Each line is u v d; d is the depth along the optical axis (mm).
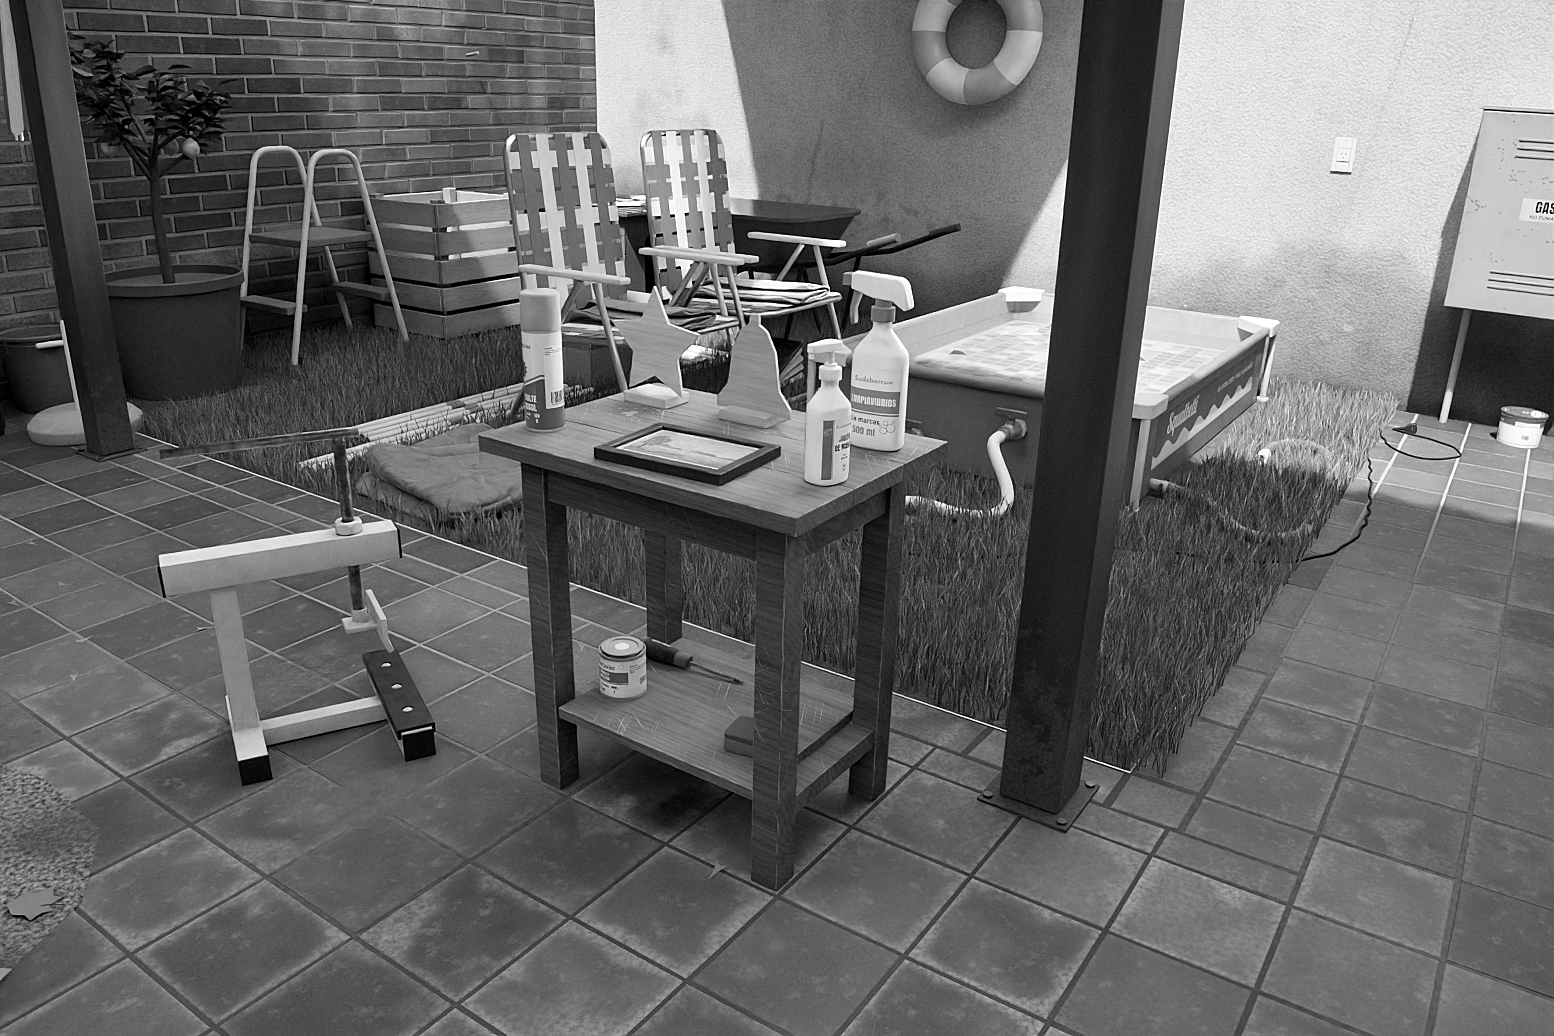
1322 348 4255
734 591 2462
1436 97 3803
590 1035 1320
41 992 1342
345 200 4813
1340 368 4238
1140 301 1504
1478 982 1417
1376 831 1723
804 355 4643
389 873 1584
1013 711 1731
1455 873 1627
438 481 2892
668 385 1748
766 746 1498
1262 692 2135
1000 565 2569
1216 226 4347
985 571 2562
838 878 1603
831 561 2559
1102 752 1894
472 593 2469
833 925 1511
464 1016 1341
